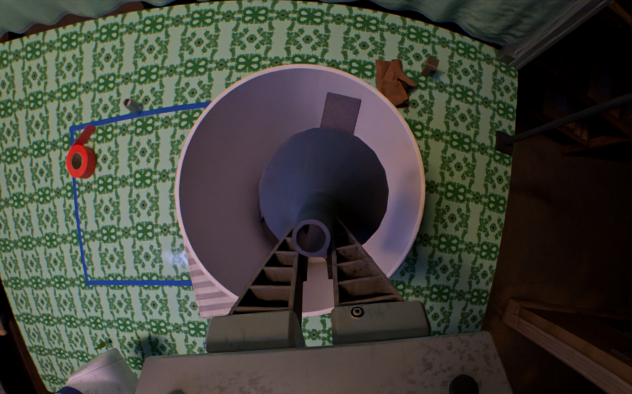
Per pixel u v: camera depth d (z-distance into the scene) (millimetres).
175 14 307
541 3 259
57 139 360
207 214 293
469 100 485
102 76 329
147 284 574
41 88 292
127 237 515
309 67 189
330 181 110
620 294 1814
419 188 260
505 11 304
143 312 602
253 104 232
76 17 559
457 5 330
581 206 1420
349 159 120
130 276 557
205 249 275
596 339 1053
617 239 1565
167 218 520
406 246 281
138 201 486
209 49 366
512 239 1477
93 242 497
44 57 263
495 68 446
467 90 474
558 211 1424
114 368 442
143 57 337
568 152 1189
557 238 1506
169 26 318
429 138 524
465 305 716
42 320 543
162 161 461
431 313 713
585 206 1422
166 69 365
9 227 406
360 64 433
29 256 457
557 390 2172
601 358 898
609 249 1595
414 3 350
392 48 419
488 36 393
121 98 367
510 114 502
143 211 499
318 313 298
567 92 668
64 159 387
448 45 419
